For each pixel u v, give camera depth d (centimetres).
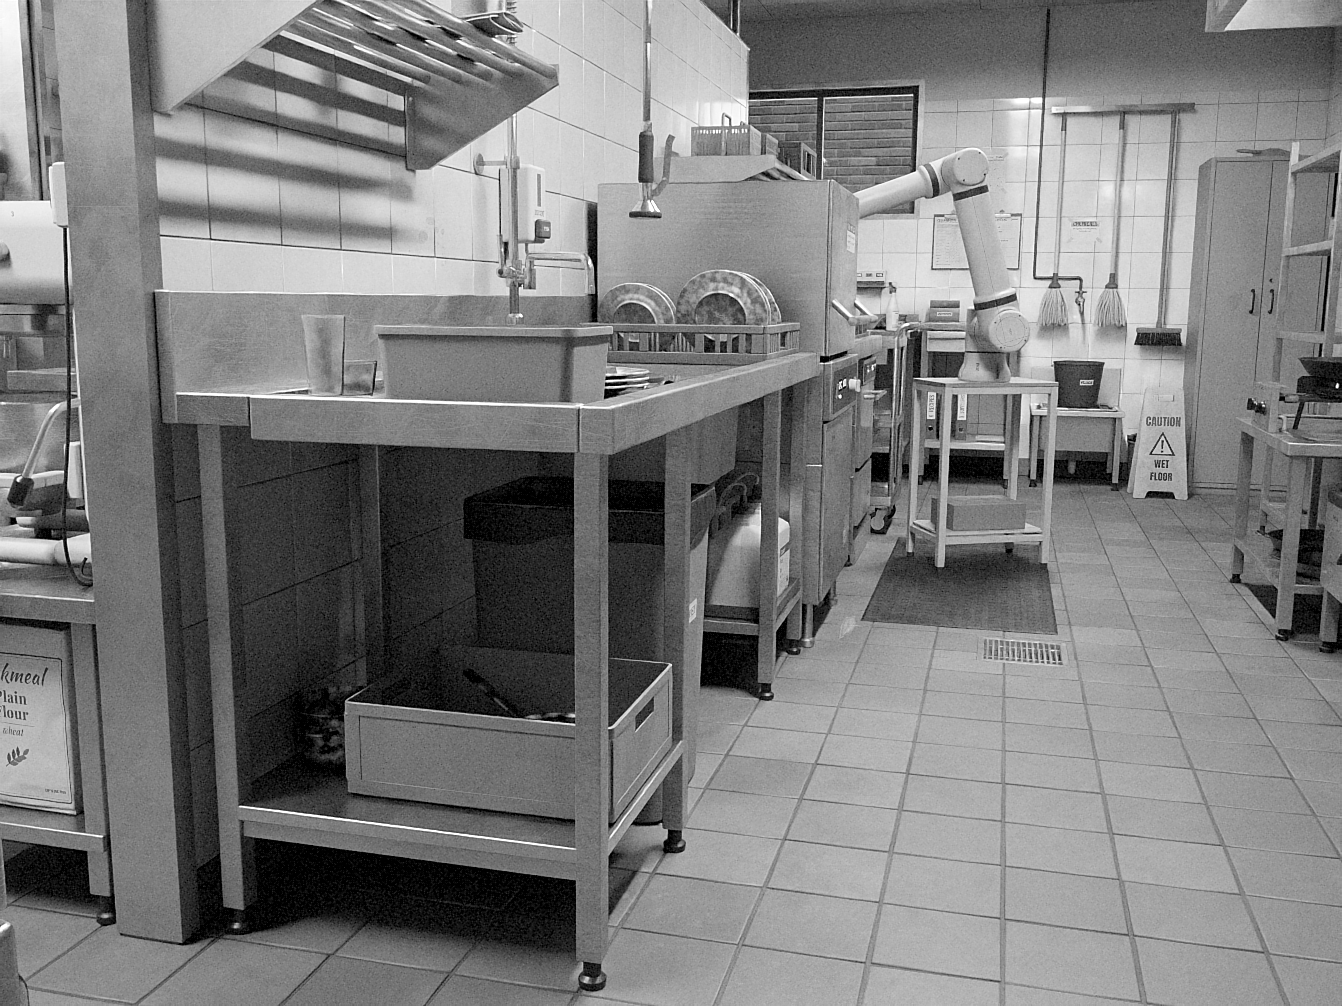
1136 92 697.1
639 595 236.3
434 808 197.3
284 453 220.1
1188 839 240.8
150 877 198.0
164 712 192.3
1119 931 205.2
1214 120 689.1
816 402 357.4
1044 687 335.3
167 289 187.2
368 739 199.6
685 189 357.8
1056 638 384.5
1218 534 561.2
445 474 284.8
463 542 296.4
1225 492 675.8
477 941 200.9
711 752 285.3
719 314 312.8
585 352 180.5
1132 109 692.0
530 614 243.0
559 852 184.0
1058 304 709.5
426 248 270.0
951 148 727.3
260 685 216.4
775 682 337.9
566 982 188.6
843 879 222.9
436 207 273.7
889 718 309.5
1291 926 207.4
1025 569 481.2
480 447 174.0
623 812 196.3
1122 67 697.0
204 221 195.1
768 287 355.9
